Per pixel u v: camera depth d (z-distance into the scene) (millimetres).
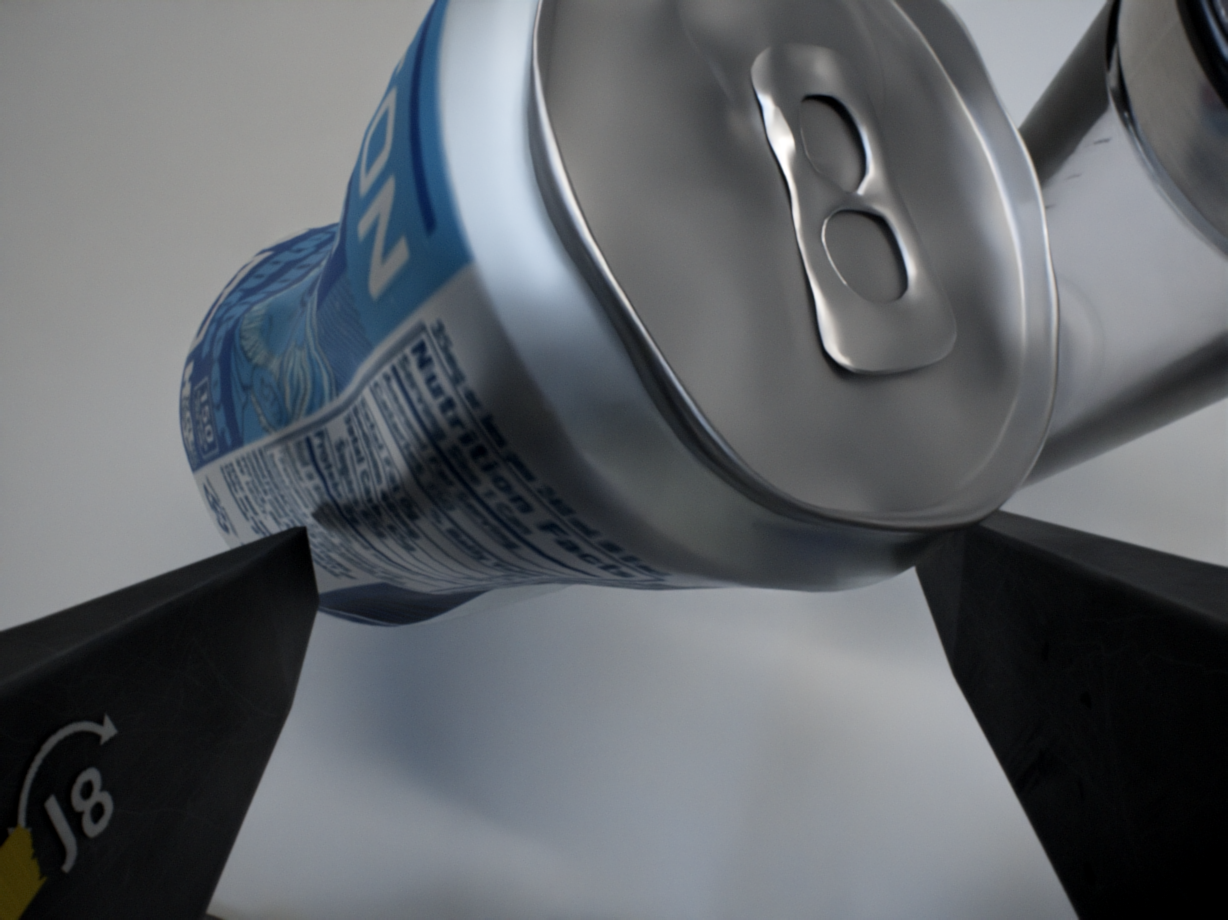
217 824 86
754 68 78
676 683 284
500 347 65
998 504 79
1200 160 114
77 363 310
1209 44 104
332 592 132
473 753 282
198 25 336
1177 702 64
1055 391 89
